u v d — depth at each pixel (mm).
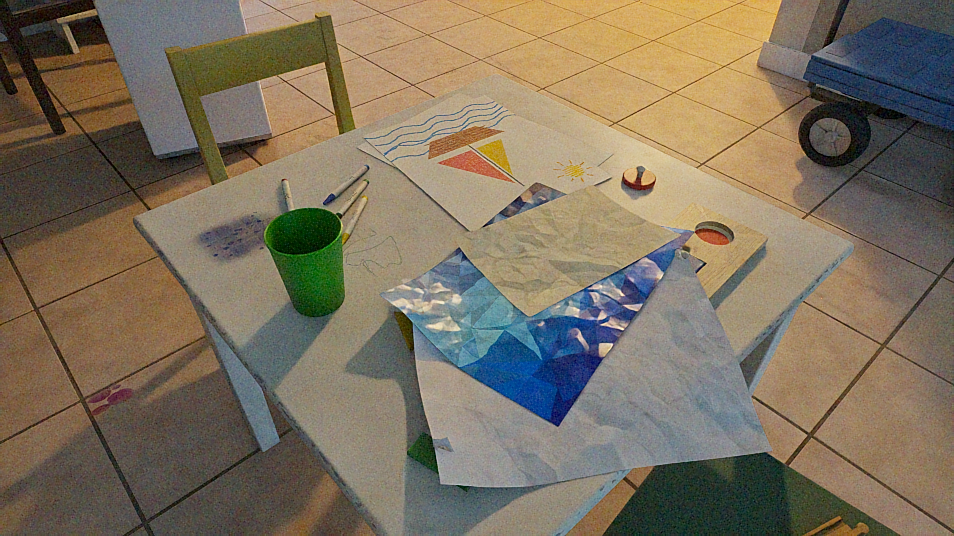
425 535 451
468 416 520
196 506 967
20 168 1678
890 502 977
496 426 517
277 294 636
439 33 2389
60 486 991
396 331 599
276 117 1890
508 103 949
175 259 676
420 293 619
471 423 514
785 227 723
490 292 637
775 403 1116
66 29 2176
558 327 586
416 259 678
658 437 514
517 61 2201
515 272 659
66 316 1267
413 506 467
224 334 598
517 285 644
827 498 685
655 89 2043
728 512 673
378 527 456
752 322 610
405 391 546
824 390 1138
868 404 1116
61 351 1198
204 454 1034
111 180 1633
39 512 958
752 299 634
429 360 561
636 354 563
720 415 544
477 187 778
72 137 1796
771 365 1181
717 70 2159
